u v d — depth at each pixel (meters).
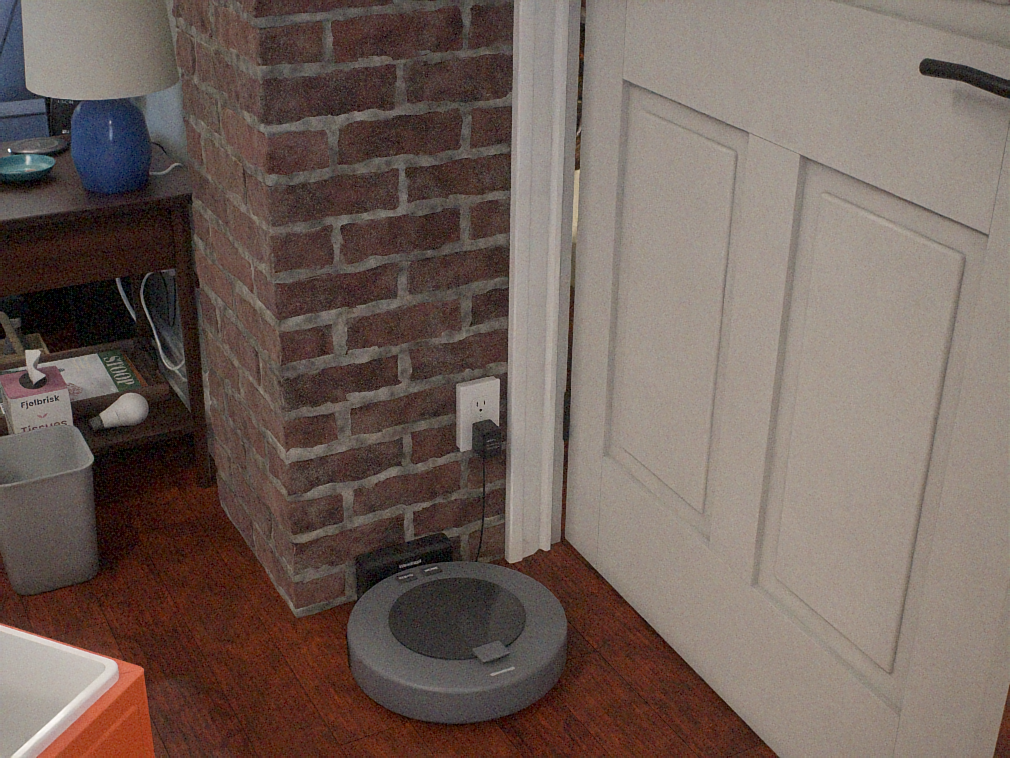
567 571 2.262
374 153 1.874
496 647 1.917
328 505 2.074
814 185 1.571
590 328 2.108
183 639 2.079
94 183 2.193
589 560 2.266
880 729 1.633
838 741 1.716
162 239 2.256
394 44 1.821
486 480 2.209
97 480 2.506
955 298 1.394
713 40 1.674
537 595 2.058
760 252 1.670
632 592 2.148
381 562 2.107
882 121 1.430
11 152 2.384
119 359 2.618
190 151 2.124
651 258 1.915
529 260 2.051
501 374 2.137
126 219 2.212
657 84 1.807
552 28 1.924
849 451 1.594
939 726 1.532
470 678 1.874
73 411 2.438
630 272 1.976
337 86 1.805
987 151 1.306
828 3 1.472
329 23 1.769
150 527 2.364
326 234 1.885
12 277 2.158
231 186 1.966
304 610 2.132
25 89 2.825
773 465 1.753
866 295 1.515
